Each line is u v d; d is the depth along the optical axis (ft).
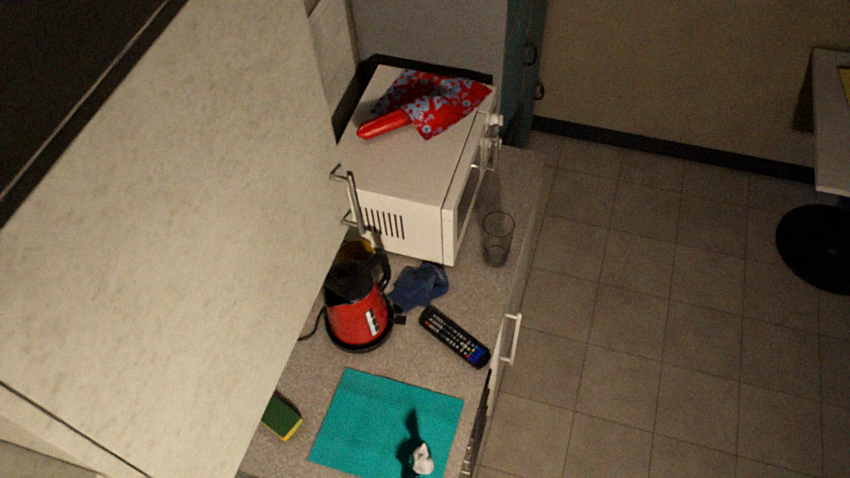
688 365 8.427
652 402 8.167
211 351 2.666
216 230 2.486
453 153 5.459
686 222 9.693
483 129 5.703
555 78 9.843
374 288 5.024
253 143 2.610
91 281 1.874
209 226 2.430
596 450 7.856
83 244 1.809
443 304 5.660
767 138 9.591
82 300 1.856
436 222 5.315
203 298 2.507
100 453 2.100
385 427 5.055
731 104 9.290
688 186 10.072
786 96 8.917
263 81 2.575
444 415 5.083
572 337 8.703
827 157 7.170
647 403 8.162
